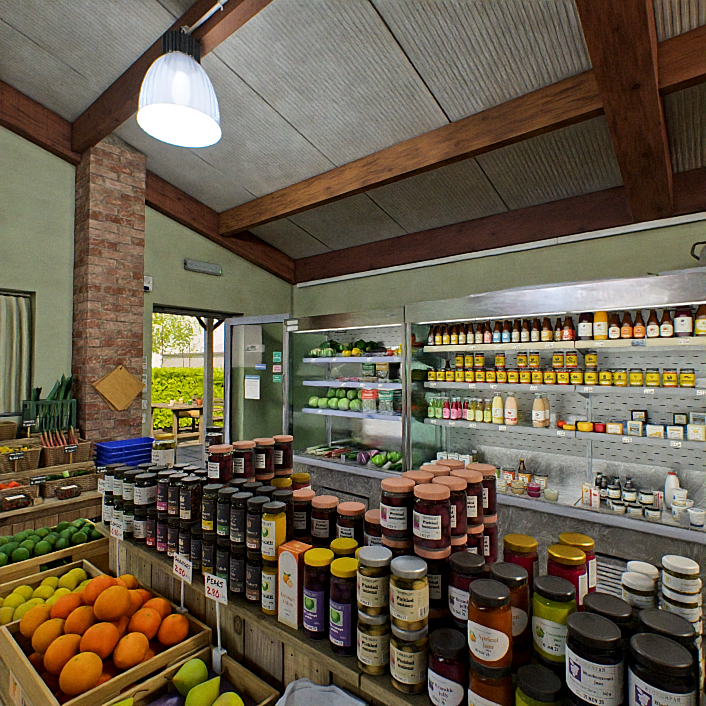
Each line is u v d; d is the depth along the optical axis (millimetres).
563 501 2960
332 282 5245
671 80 2194
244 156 3689
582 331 2959
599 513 2665
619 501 2750
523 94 2660
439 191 3722
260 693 920
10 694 1003
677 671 519
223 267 4886
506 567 765
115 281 3670
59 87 3247
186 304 4530
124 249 3732
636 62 2065
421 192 3776
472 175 3455
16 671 980
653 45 2066
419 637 756
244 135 3432
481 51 2434
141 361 3826
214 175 4034
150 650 1041
